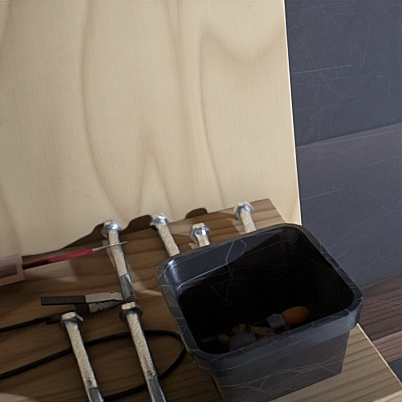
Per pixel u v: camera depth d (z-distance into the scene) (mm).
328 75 636
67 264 440
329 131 657
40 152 431
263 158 509
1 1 390
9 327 372
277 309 393
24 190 434
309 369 329
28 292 410
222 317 377
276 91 496
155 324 386
